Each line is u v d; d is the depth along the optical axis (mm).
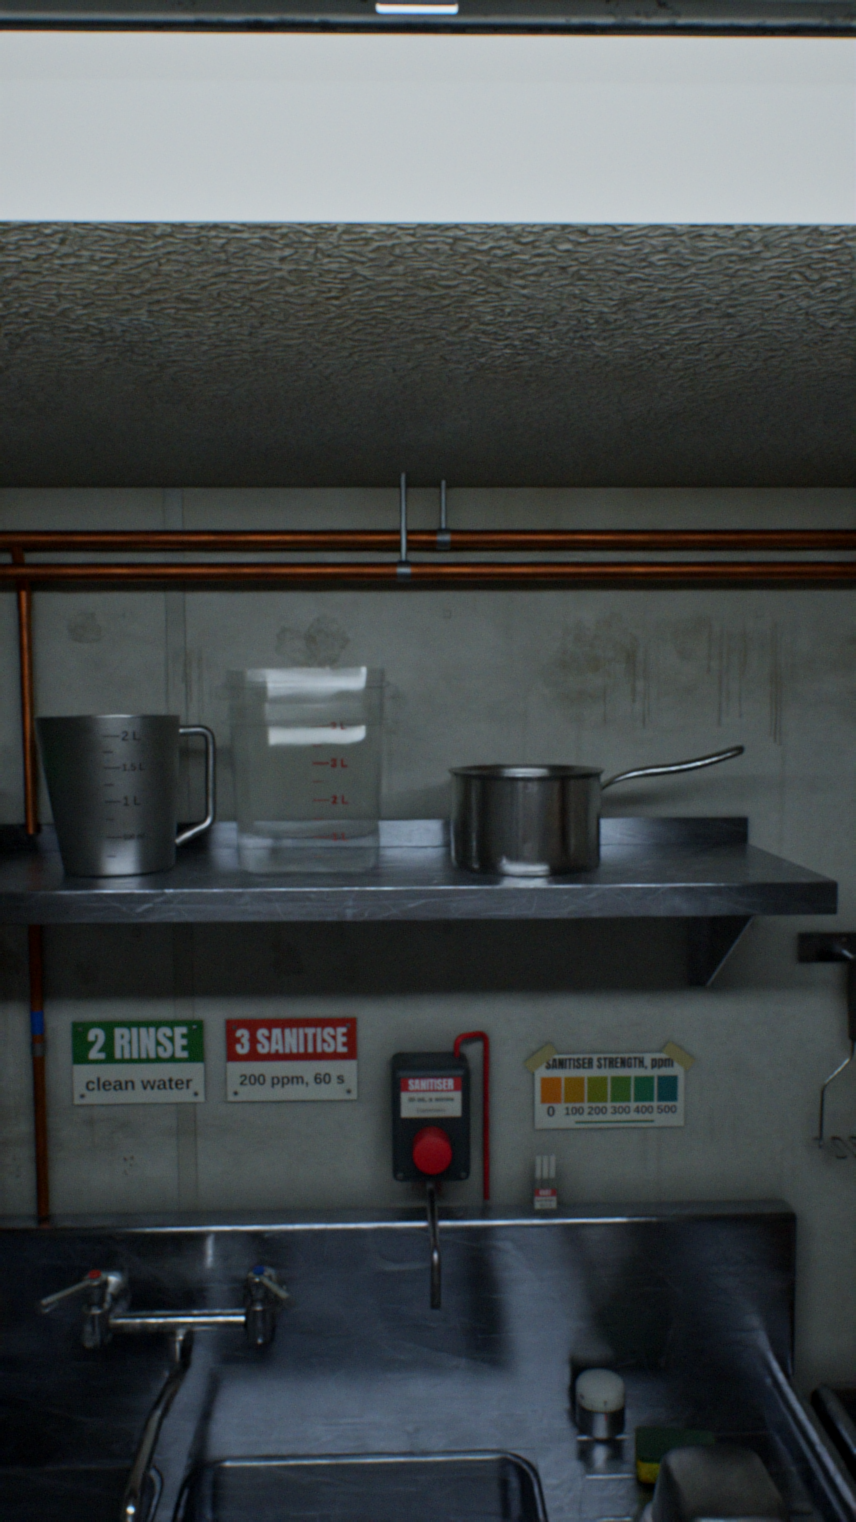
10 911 1146
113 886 1171
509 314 767
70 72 375
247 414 1042
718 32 358
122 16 350
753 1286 1463
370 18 352
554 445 1182
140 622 1428
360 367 892
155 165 371
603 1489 1322
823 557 1450
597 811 1257
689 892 1168
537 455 1233
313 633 1436
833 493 1445
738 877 1204
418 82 364
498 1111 1488
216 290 718
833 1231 1516
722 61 371
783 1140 1504
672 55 367
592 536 1380
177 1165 1479
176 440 1148
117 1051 1461
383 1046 1477
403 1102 1404
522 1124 1491
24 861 1347
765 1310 1466
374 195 403
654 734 1459
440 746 1451
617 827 1458
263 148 363
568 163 371
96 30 354
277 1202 1487
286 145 363
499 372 908
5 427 1087
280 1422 1446
